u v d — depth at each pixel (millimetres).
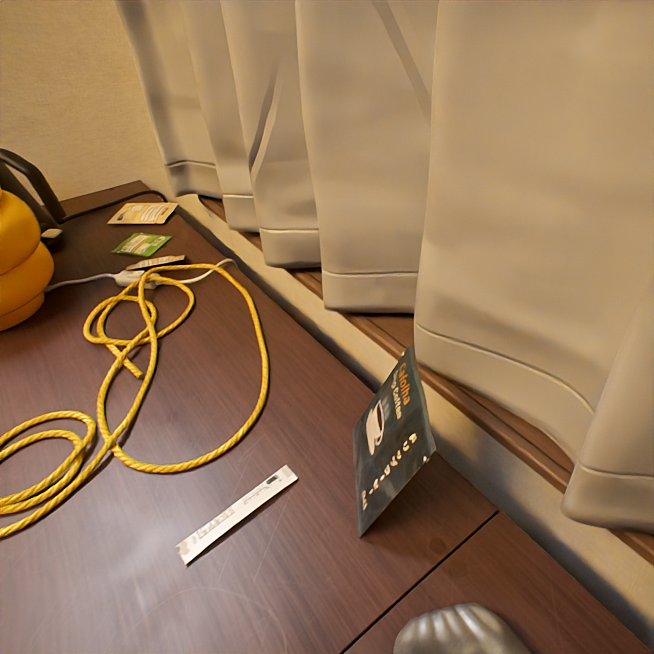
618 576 385
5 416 475
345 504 381
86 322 579
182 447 433
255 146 519
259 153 524
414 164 410
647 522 322
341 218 453
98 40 815
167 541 365
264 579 339
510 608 319
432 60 364
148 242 735
